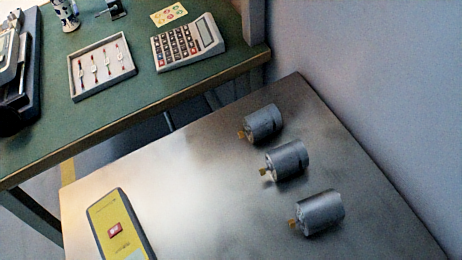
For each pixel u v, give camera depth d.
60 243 0.778
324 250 0.375
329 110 0.503
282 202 0.418
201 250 0.391
